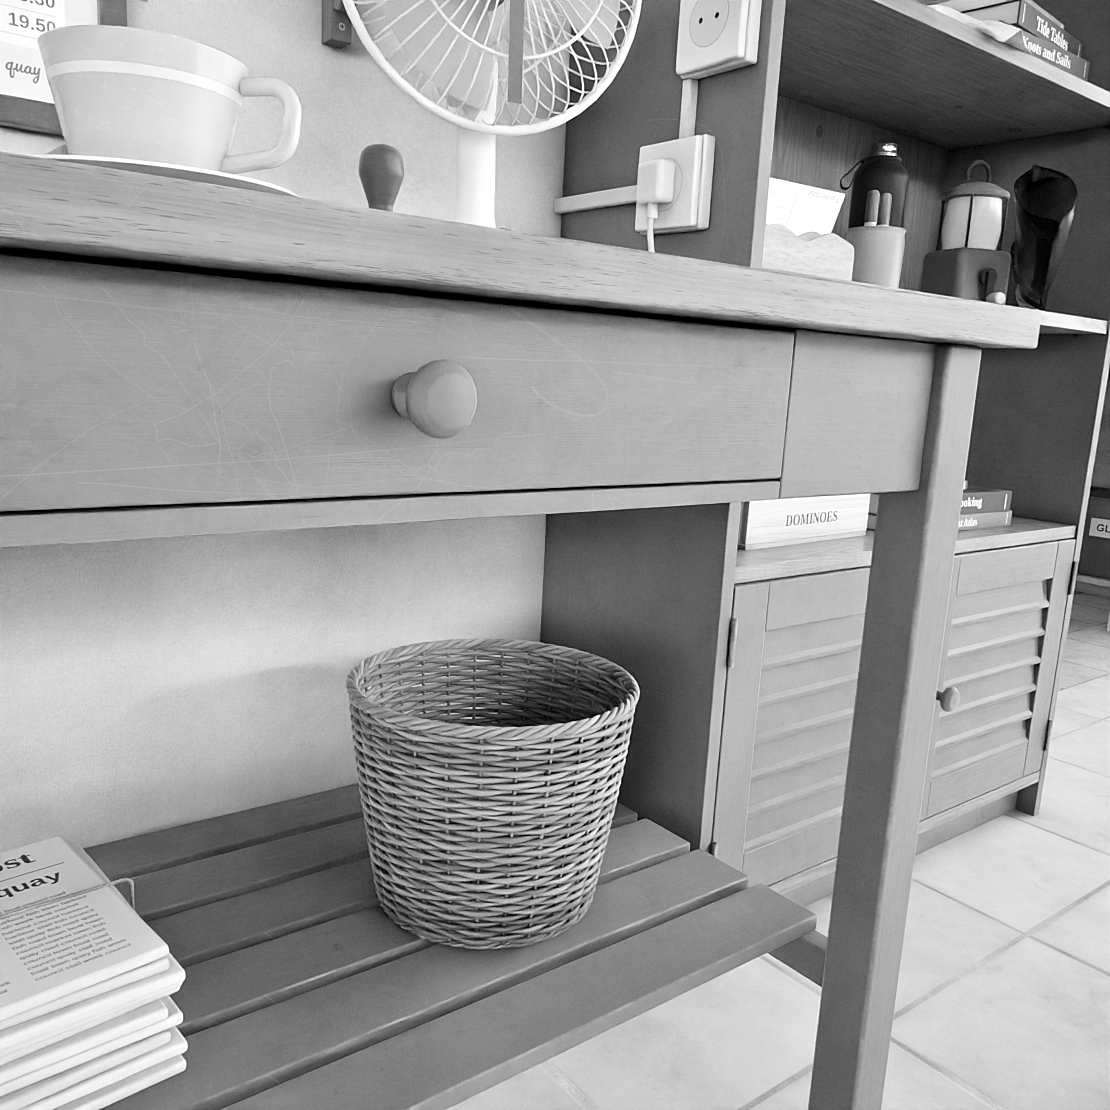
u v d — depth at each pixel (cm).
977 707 138.2
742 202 94.2
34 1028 56.3
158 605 95.5
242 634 101.3
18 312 34.3
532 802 74.7
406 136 102.4
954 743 136.0
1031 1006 107.8
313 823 98.9
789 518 115.9
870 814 76.9
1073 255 144.8
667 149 98.2
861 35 108.6
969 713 138.7
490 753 73.0
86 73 40.6
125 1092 61.2
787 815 115.8
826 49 113.8
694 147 95.3
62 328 35.3
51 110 80.8
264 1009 70.4
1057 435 148.6
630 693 82.3
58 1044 58.6
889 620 74.2
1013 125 142.1
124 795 96.9
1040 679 148.6
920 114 138.8
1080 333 144.0
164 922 80.4
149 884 86.0
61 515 36.6
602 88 84.2
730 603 101.4
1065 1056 99.9
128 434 37.3
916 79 123.1
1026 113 135.6
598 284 45.6
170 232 33.8
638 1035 99.8
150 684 96.5
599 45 86.1
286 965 75.6
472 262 41.3
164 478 38.4
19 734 90.0
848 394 64.2
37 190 31.2
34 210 31.3
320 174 97.5
